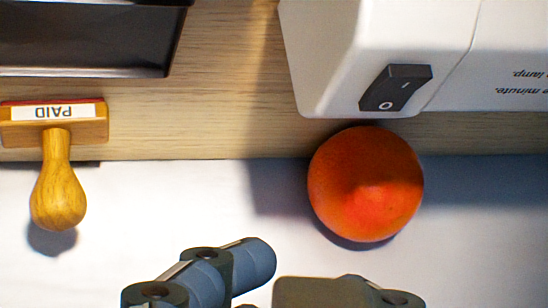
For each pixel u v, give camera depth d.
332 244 0.572
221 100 0.509
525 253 0.610
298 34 0.391
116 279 0.521
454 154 0.630
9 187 0.532
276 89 0.508
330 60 0.352
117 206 0.545
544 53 0.358
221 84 0.493
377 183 0.520
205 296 0.190
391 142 0.534
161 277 0.190
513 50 0.352
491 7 0.339
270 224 0.567
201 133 0.542
